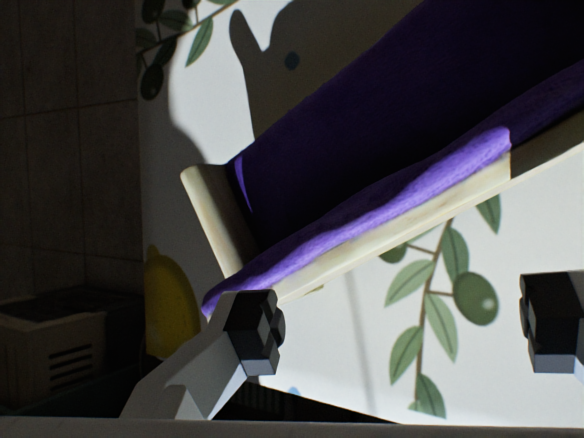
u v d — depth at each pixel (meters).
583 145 0.150
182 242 0.348
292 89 0.288
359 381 0.279
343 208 0.184
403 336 0.262
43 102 1.749
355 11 0.262
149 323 0.374
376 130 0.207
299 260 0.181
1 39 1.867
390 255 0.263
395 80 0.203
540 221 0.222
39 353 1.197
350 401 0.283
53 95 1.713
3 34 1.856
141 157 0.364
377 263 0.267
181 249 0.349
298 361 0.301
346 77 0.218
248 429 0.087
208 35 0.319
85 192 1.657
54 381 1.229
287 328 0.304
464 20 0.188
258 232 0.250
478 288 0.239
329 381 0.290
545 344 0.106
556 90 0.131
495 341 0.237
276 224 0.243
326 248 0.176
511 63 0.178
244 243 0.245
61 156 1.716
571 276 0.109
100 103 1.577
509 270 0.231
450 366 0.250
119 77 1.516
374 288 0.269
